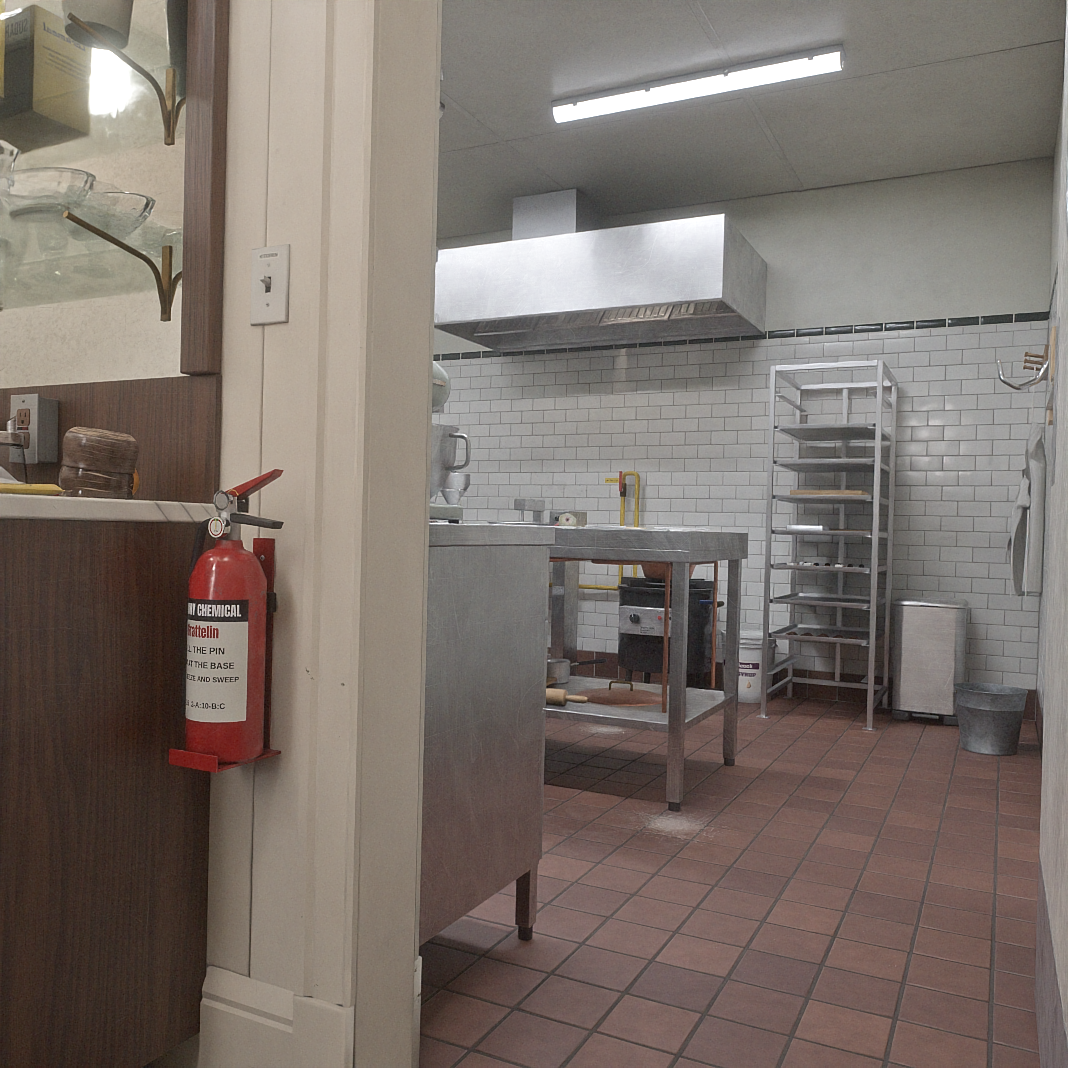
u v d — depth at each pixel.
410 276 1.419
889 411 5.024
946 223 4.901
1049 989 1.425
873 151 4.674
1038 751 4.041
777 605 5.287
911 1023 1.748
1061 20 3.457
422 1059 1.586
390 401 1.382
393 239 1.378
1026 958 2.029
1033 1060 1.631
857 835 2.837
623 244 4.737
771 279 5.305
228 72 1.461
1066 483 1.421
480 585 1.807
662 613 4.851
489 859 1.870
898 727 4.472
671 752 3.031
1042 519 4.380
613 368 5.732
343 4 1.342
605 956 1.987
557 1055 1.608
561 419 5.886
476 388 6.161
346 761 1.343
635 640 4.980
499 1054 1.607
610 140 4.624
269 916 1.421
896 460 5.008
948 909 2.287
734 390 5.398
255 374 1.435
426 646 1.643
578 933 2.096
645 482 5.637
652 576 5.070
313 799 1.365
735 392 5.395
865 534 4.436
